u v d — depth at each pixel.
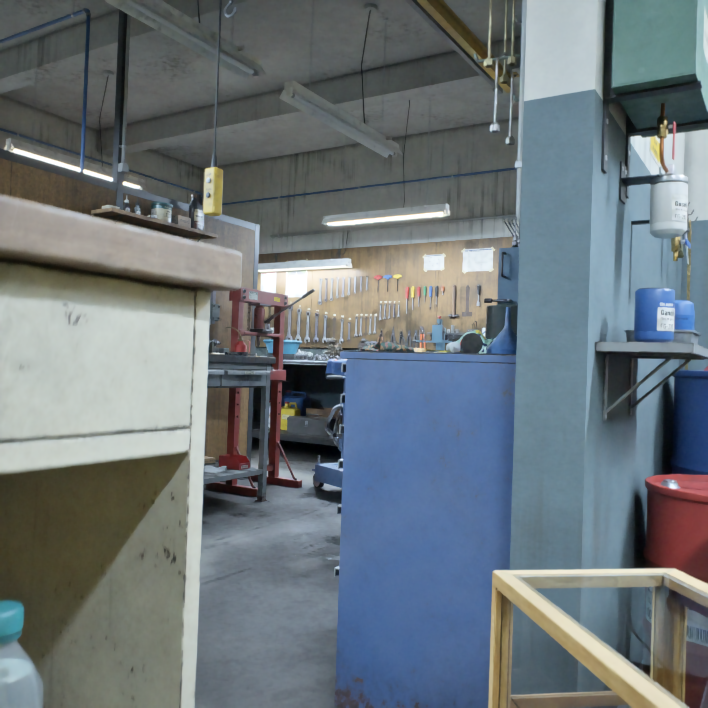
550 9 1.511
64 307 0.463
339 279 7.422
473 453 1.611
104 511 0.617
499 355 1.587
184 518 0.566
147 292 0.523
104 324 0.490
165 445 0.543
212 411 4.903
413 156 7.047
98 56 4.963
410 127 6.843
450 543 1.633
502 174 6.548
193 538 0.571
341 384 7.405
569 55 1.486
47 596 0.655
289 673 1.960
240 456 4.458
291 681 1.911
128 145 7.015
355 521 1.770
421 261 6.921
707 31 1.545
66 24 4.968
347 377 1.797
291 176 7.847
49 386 0.455
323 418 6.687
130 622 0.595
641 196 1.926
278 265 7.684
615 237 1.653
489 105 6.206
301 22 4.820
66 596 0.640
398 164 7.134
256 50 5.276
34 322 0.445
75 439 0.475
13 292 0.432
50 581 0.653
